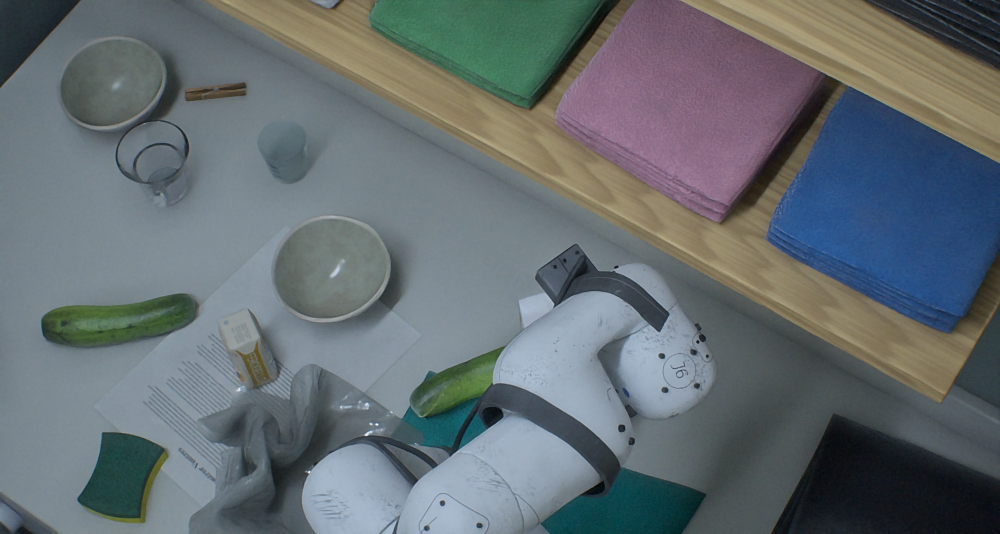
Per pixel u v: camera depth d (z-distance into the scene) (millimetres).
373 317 1923
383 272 1881
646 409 1357
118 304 1941
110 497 1803
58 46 2111
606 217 1369
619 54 1381
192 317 1912
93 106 2042
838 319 1306
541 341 1303
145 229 1985
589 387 1299
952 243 1294
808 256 1313
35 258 1972
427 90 1413
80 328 1881
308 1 1460
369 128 2039
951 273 1282
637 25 1394
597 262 1947
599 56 1381
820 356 1881
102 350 1915
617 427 1310
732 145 1340
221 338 1824
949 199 1312
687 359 1347
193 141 2039
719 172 1328
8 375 1904
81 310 1889
